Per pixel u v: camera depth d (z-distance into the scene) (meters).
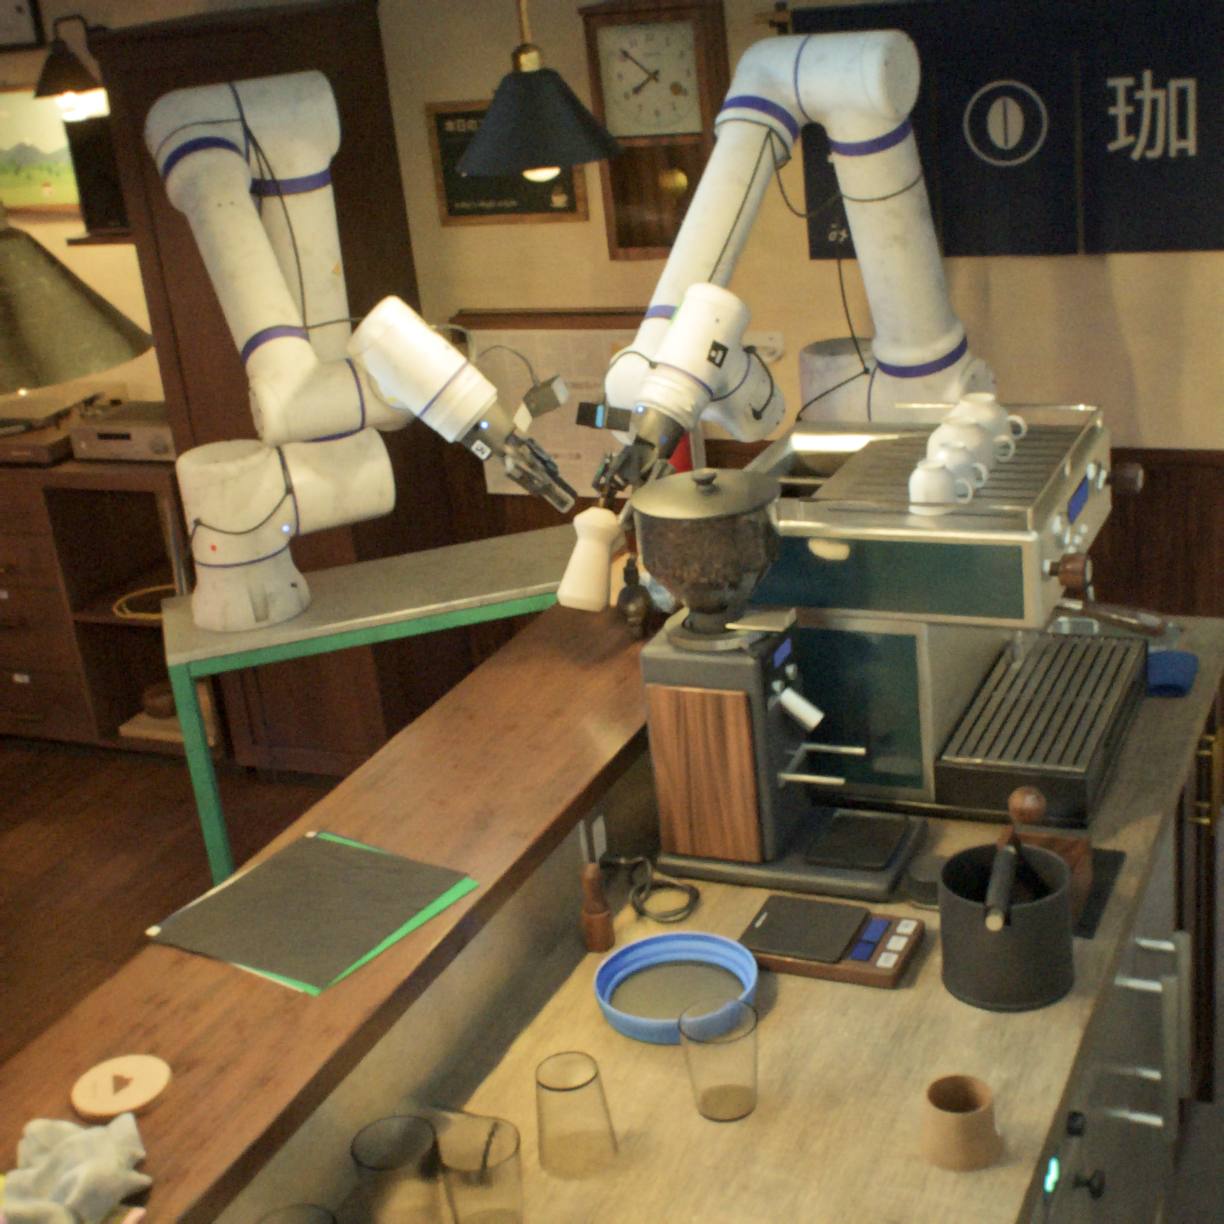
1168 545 3.979
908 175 2.969
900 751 2.368
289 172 2.918
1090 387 3.924
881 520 2.287
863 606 2.313
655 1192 1.783
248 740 4.672
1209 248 3.672
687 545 2.218
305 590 3.211
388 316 2.496
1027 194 3.778
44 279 1.495
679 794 2.286
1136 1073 2.450
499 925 2.083
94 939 4.137
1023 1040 1.944
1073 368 3.924
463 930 1.987
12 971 4.046
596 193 4.220
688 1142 1.848
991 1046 1.941
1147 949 2.411
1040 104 3.701
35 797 4.861
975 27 3.697
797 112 2.939
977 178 3.806
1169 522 3.960
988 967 1.980
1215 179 3.620
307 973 1.904
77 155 4.448
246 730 4.662
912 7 3.721
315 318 3.026
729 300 2.612
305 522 3.152
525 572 3.263
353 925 1.984
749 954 2.091
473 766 2.325
